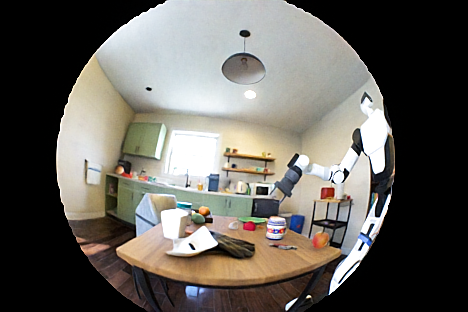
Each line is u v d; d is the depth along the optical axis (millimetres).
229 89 2054
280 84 1737
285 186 728
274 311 415
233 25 877
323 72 1200
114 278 403
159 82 1868
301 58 1135
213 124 3008
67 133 709
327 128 2126
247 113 2738
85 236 674
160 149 2685
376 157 297
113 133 2138
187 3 468
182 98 2370
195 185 2734
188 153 2923
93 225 1152
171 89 2085
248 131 3047
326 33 501
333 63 944
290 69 1389
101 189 1823
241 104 2447
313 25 503
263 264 307
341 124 1706
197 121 2992
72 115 748
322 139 2294
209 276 237
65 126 592
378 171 280
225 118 3056
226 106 2570
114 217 1927
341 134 1724
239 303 628
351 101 1343
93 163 1520
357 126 1297
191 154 2925
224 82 1894
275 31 856
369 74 463
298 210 2817
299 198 2871
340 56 738
